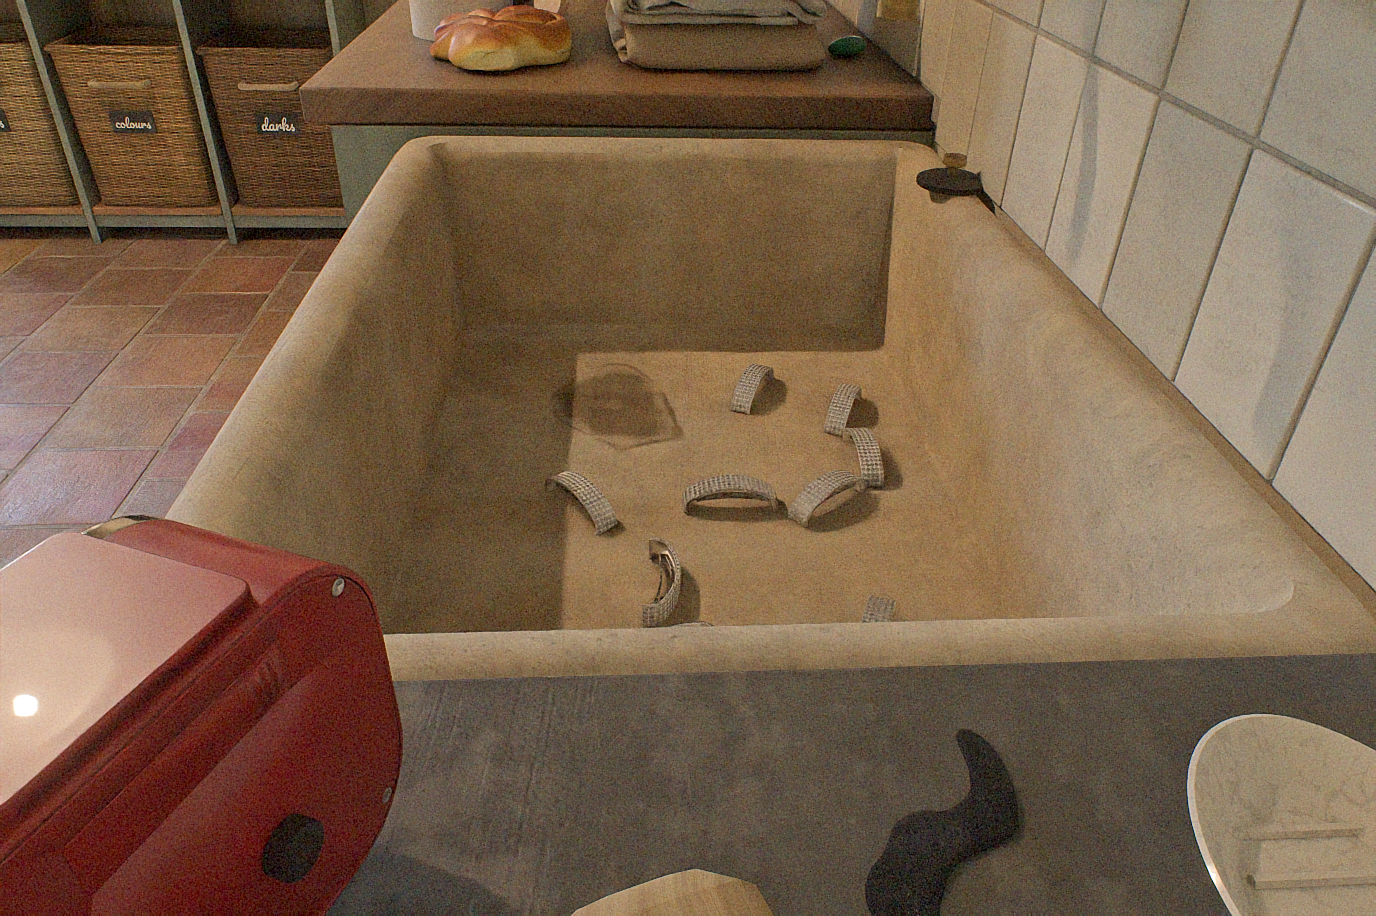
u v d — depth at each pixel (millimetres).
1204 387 540
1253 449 499
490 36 1010
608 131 997
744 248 1017
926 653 385
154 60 2678
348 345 617
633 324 1052
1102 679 355
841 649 385
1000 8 819
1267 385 487
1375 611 432
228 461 482
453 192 966
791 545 744
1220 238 527
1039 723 337
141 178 2859
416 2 1150
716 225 1002
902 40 1098
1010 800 307
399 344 743
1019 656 386
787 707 340
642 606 655
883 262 1026
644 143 968
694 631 391
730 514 775
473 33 1013
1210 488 489
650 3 1031
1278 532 458
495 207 977
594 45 1167
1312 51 453
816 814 304
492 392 926
